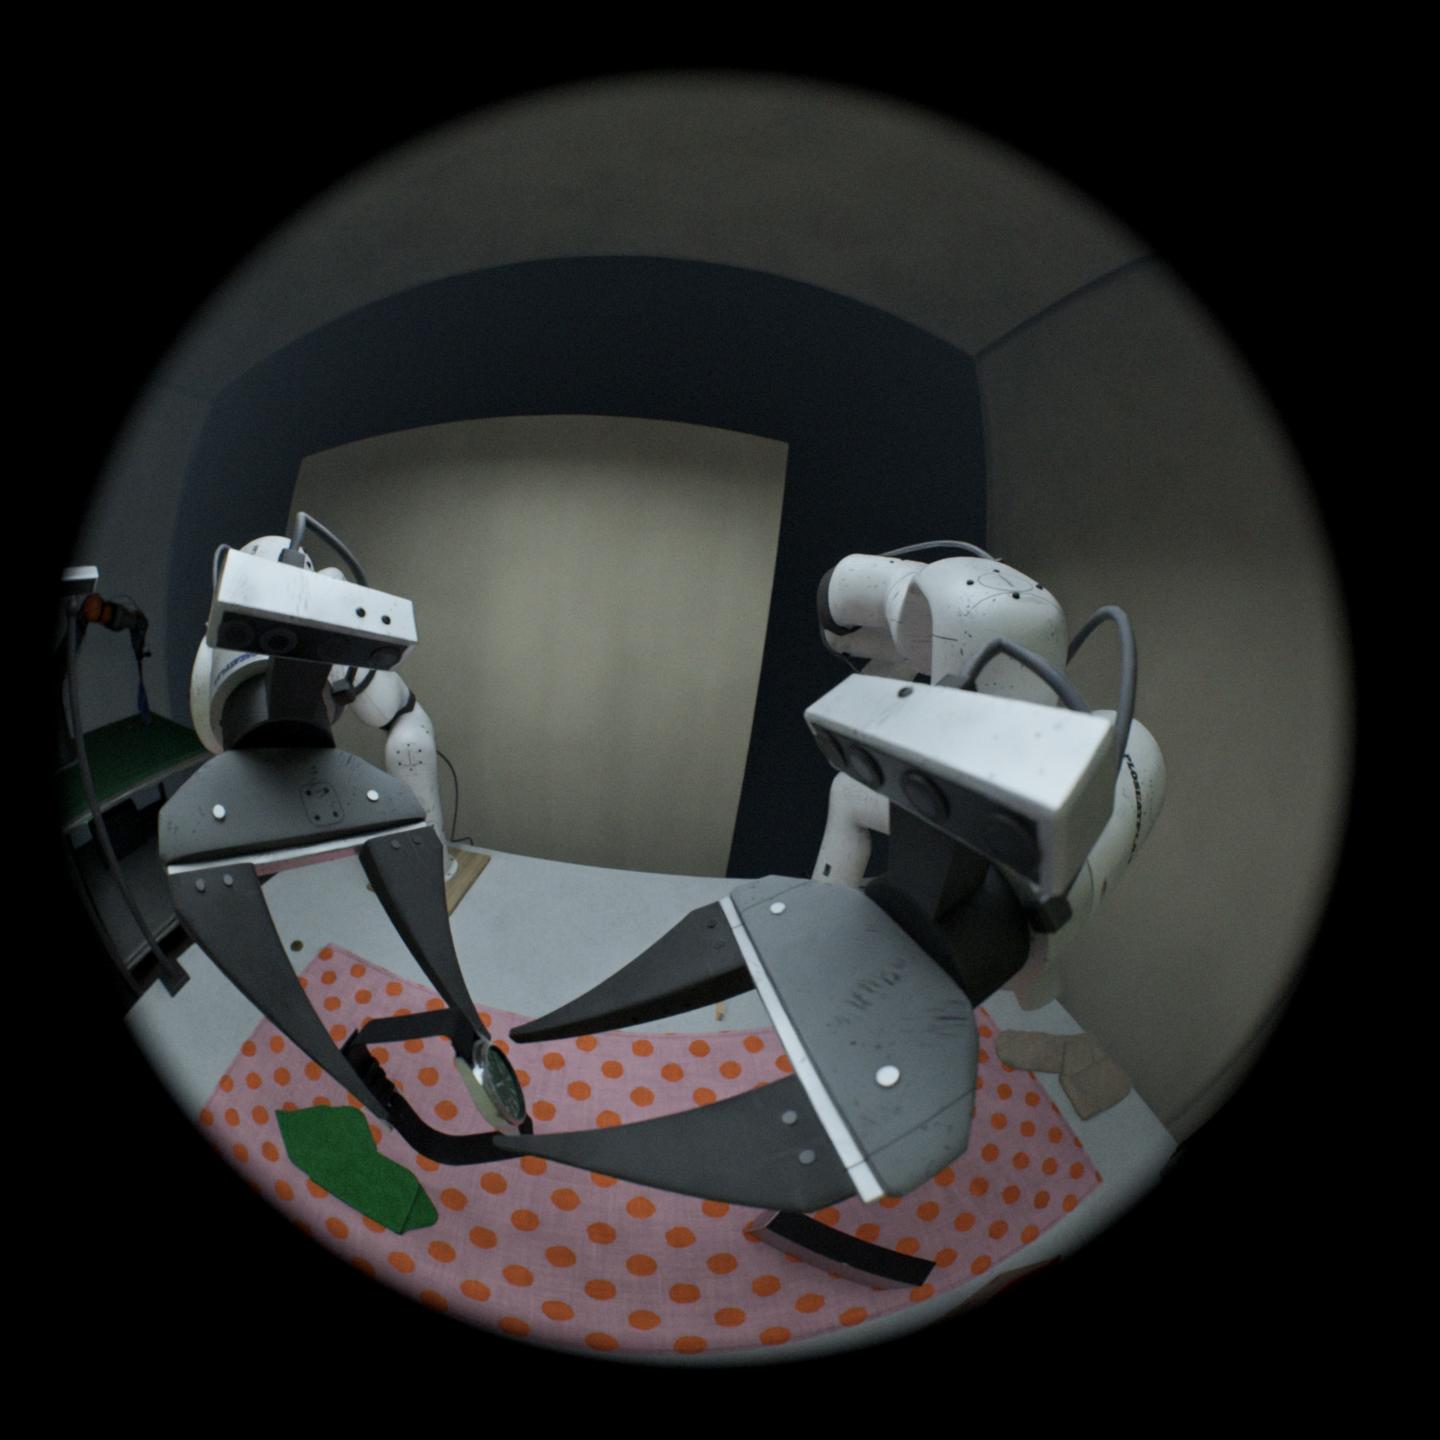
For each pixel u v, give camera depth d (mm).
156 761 382
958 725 70
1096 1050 223
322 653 95
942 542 298
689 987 111
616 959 530
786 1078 69
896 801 93
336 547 109
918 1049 61
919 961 86
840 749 110
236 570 53
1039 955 72
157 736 479
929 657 293
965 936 78
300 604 78
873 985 85
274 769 90
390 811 135
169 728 584
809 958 104
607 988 118
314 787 105
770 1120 57
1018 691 134
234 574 52
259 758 85
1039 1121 167
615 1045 370
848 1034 73
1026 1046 302
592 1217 132
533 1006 403
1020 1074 259
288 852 83
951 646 154
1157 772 85
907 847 95
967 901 84
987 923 78
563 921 592
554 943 535
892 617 320
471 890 606
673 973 117
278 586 70
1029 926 77
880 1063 62
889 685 103
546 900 636
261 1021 151
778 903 132
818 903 126
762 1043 397
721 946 123
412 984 361
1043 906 66
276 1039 147
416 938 108
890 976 86
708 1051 380
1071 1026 305
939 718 76
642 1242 110
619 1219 135
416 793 531
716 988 113
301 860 88
